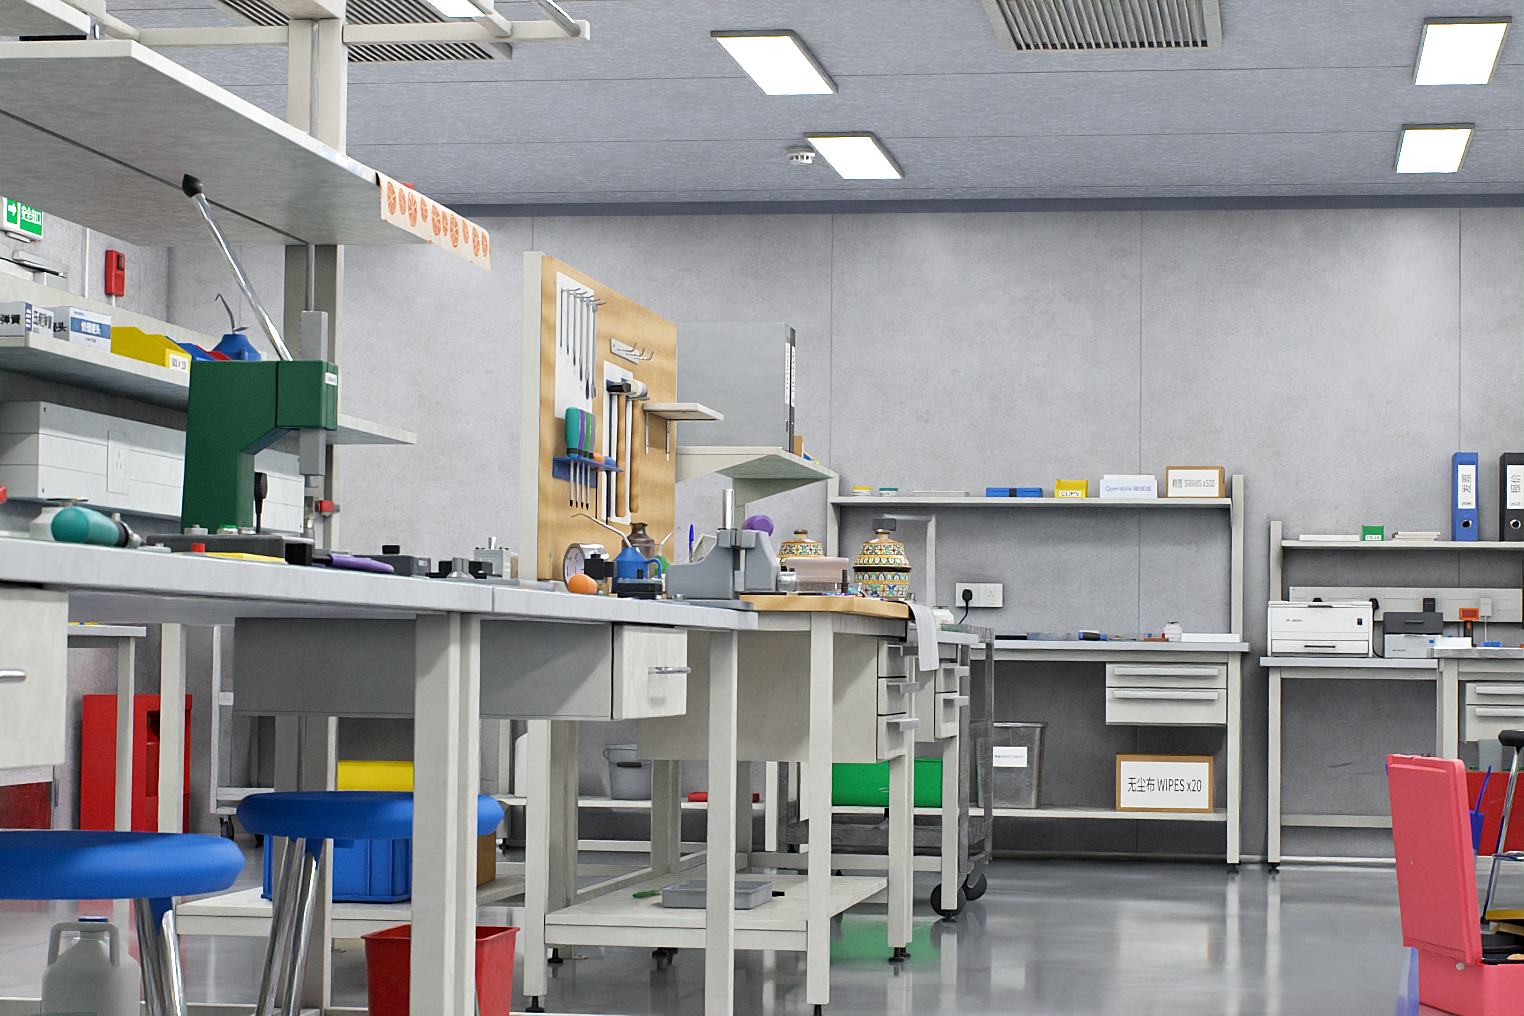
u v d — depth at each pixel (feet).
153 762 39.526
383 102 33.649
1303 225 39.625
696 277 40.783
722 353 27.133
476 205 41.179
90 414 13.795
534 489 21.903
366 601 10.097
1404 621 37.532
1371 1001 23.182
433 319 41.294
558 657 14.269
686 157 37.095
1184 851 39.500
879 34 29.665
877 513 40.284
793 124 34.715
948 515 40.144
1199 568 39.630
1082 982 24.302
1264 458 39.568
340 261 17.873
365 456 41.351
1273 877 36.596
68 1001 17.050
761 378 27.066
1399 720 39.169
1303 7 28.213
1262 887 34.928
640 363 24.954
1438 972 22.687
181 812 22.289
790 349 27.358
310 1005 17.641
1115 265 39.963
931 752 40.040
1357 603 37.505
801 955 26.235
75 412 13.625
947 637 27.332
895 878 25.803
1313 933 29.008
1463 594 38.943
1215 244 39.783
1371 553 39.314
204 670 41.554
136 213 16.634
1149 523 39.751
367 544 41.293
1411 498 39.270
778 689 24.615
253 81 32.506
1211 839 39.455
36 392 13.677
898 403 40.307
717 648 17.380
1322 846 39.243
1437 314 39.323
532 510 21.899
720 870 17.322
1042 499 38.953
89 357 12.866
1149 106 33.321
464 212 41.281
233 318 15.468
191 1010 17.762
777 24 29.257
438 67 31.605
